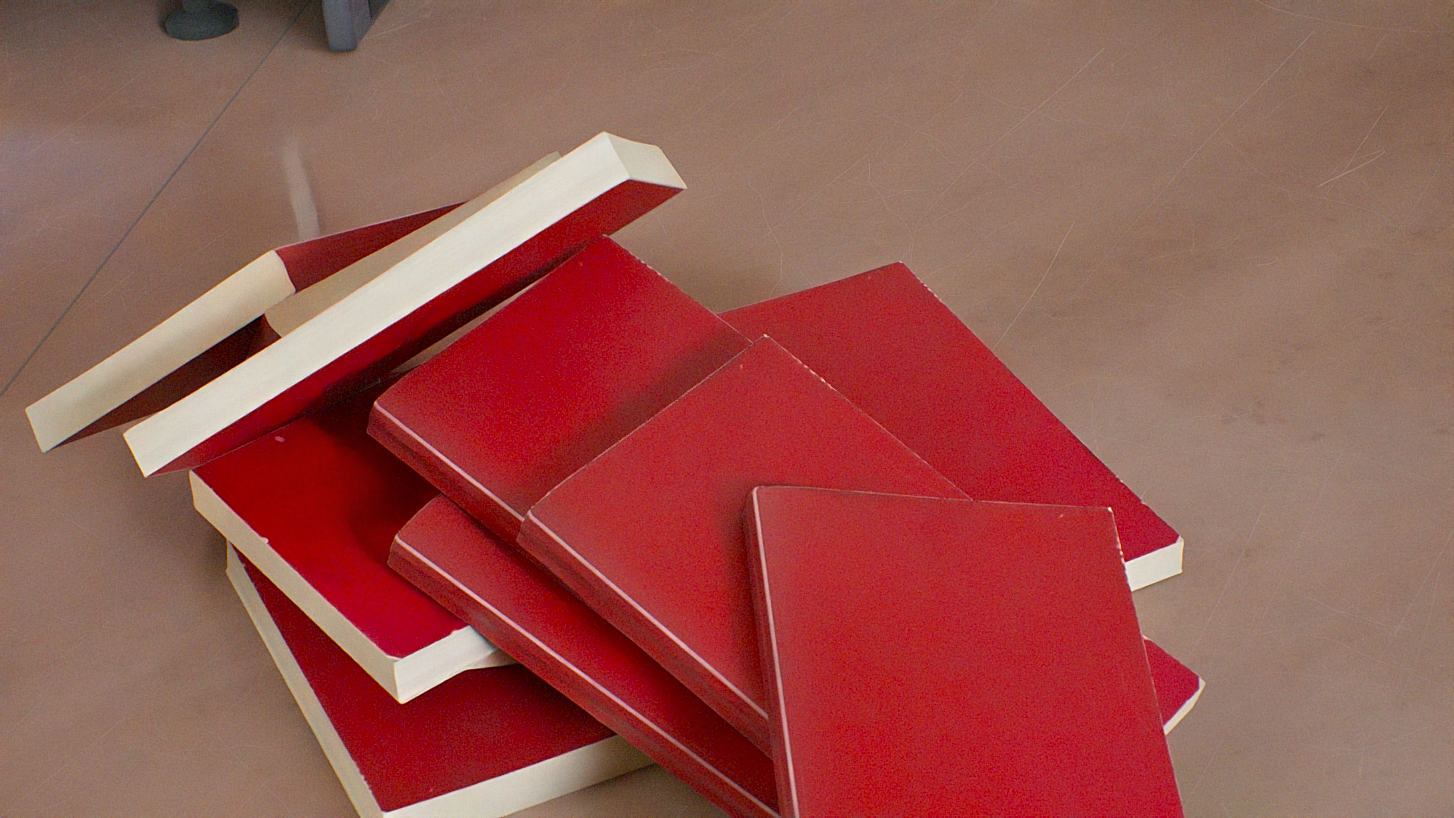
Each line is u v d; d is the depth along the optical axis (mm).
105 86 1294
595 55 1282
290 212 1152
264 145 1217
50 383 1032
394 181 1172
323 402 855
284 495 815
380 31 1331
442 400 788
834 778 682
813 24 1296
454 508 783
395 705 805
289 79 1284
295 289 821
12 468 977
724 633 727
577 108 1228
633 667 755
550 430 789
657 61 1270
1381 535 873
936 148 1161
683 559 742
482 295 822
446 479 777
